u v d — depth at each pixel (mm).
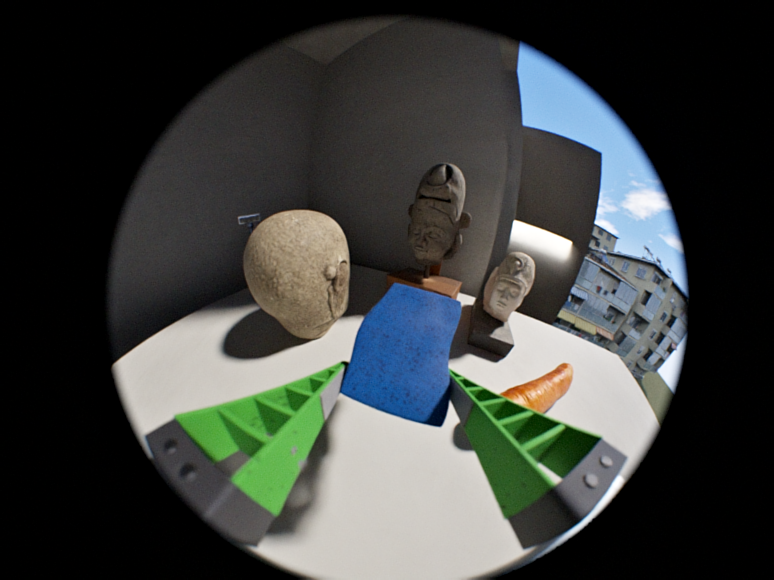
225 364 149
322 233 170
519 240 1330
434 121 289
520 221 1222
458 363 234
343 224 762
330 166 609
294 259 143
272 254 126
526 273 203
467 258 516
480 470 82
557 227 963
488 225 419
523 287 206
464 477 79
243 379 143
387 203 577
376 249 724
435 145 352
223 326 227
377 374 76
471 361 238
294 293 159
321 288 190
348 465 92
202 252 341
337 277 203
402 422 145
